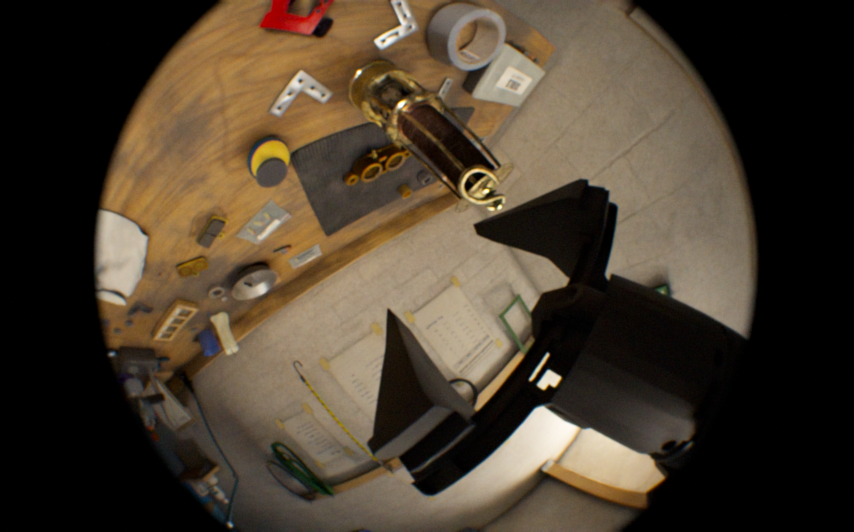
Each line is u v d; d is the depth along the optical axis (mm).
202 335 276
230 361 378
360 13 72
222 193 153
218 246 205
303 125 177
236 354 397
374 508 306
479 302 699
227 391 329
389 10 80
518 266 802
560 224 88
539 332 72
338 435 423
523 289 774
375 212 547
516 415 50
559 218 86
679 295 213
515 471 487
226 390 328
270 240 316
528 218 100
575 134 346
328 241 504
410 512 326
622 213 341
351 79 155
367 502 316
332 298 567
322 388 468
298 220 339
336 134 227
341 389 485
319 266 565
